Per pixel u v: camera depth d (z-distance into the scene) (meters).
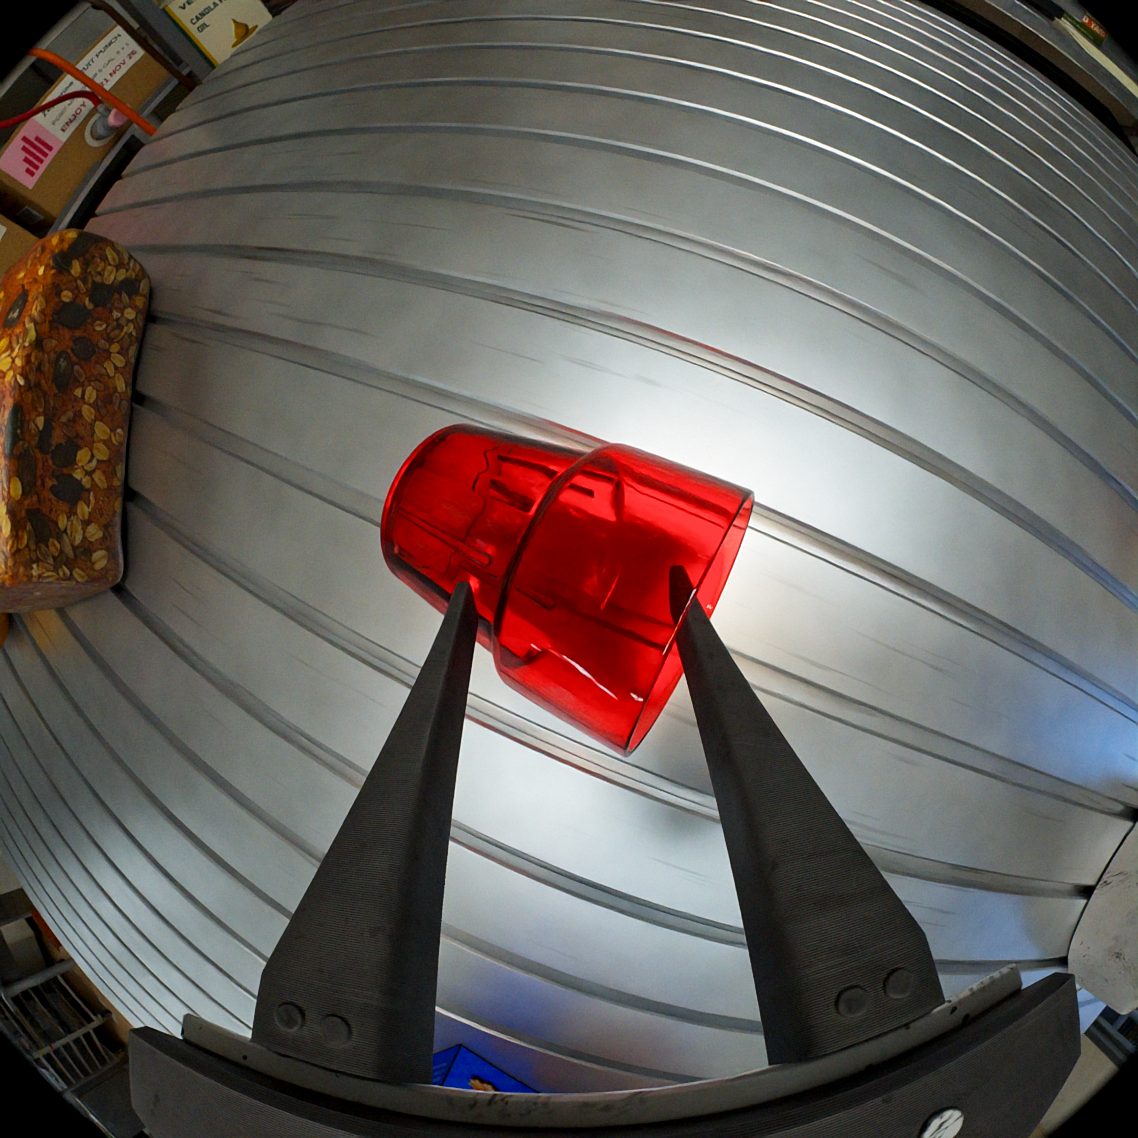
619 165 0.212
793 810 0.066
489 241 0.215
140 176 0.285
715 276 0.201
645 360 0.201
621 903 0.189
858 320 0.192
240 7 0.385
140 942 0.210
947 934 0.160
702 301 0.201
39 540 0.156
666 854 0.183
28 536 0.148
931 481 0.183
